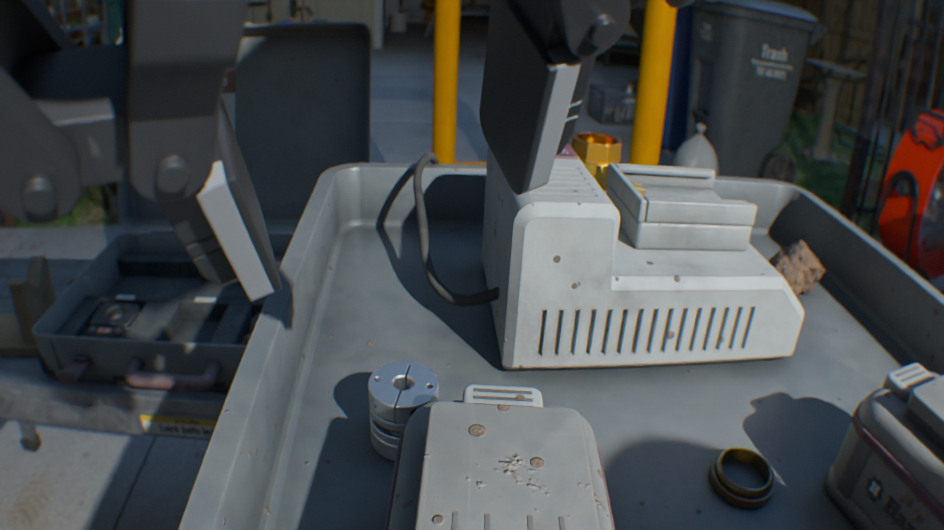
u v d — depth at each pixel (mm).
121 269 984
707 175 372
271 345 251
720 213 323
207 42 56
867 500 211
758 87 2903
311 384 302
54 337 700
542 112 105
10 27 62
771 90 2916
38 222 67
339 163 1060
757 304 309
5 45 63
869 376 319
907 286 343
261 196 1058
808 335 361
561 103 105
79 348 710
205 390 753
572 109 116
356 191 468
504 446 178
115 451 1279
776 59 2838
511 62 109
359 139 1055
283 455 254
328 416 282
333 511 231
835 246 430
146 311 838
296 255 326
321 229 382
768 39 2784
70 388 718
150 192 74
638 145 1469
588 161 418
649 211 319
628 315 304
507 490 163
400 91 5014
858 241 400
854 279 404
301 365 310
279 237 1022
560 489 163
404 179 468
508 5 102
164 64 55
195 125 70
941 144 1821
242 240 94
